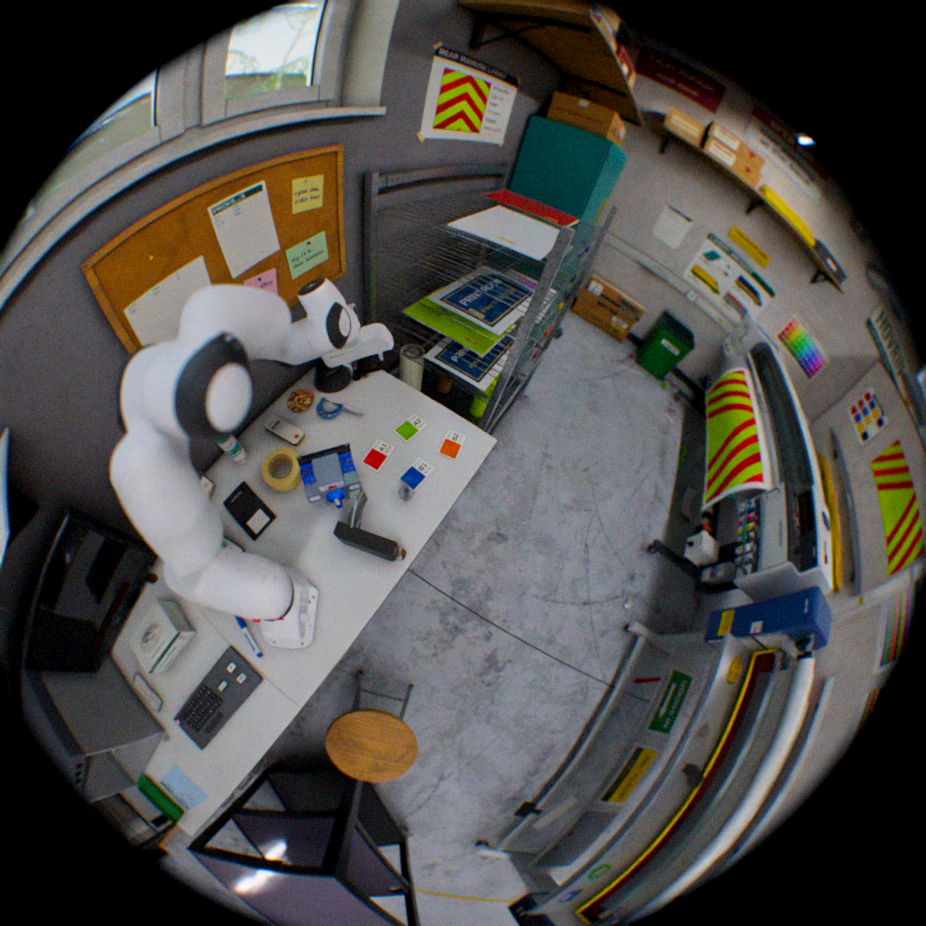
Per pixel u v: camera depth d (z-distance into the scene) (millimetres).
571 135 786
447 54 278
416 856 756
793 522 789
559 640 1563
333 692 1281
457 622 1553
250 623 654
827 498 1285
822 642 379
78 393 294
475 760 1186
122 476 192
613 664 1512
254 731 511
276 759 1004
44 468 242
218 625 628
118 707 304
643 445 2310
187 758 384
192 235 352
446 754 1193
